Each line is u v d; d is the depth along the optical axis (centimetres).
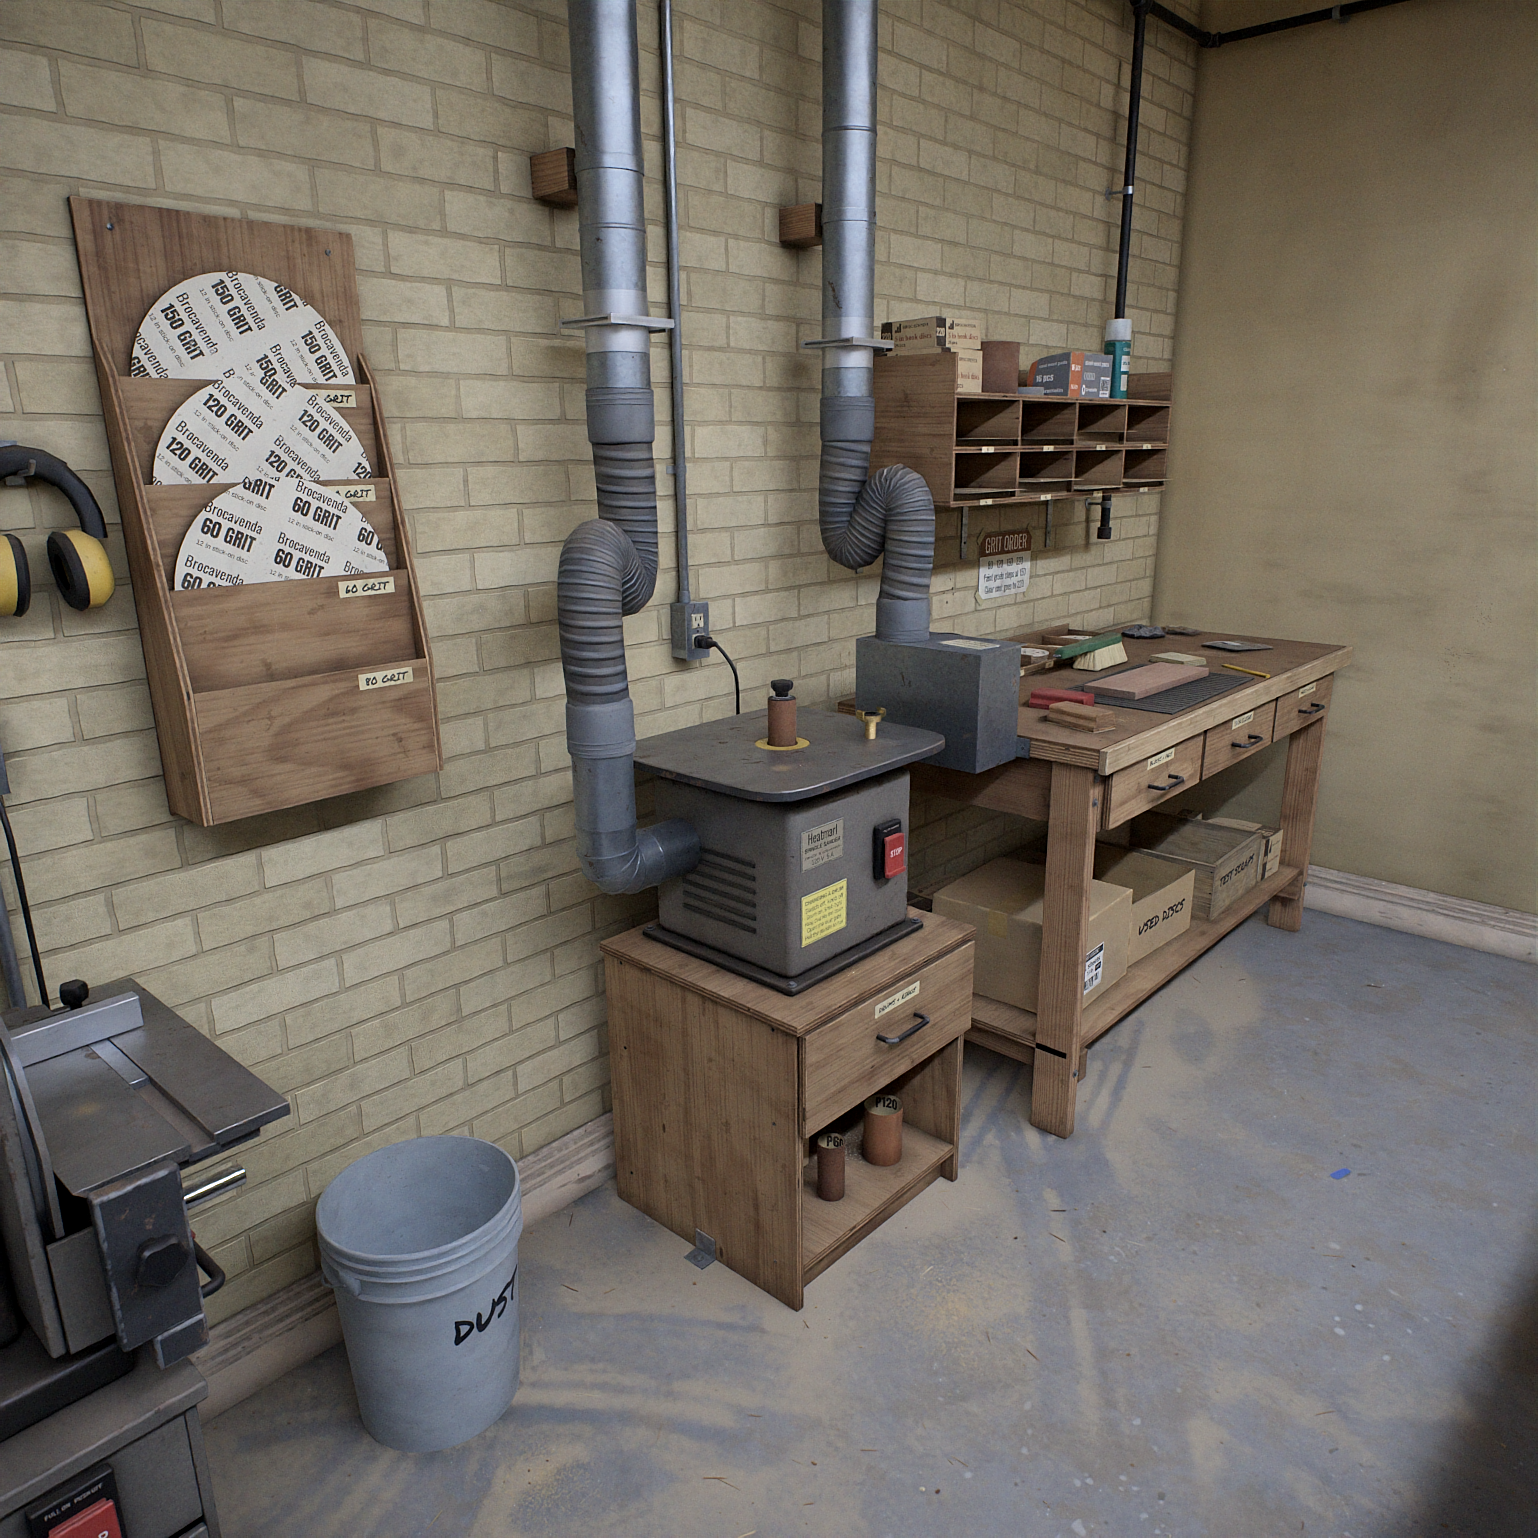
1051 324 304.8
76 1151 100.4
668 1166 214.5
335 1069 185.2
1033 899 265.2
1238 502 356.9
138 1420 101.6
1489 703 322.6
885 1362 187.1
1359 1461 168.4
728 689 237.6
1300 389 338.0
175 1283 100.4
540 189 181.3
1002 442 244.7
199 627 148.1
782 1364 186.9
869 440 227.3
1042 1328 194.1
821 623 256.2
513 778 201.0
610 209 173.4
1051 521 322.7
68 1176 97.0
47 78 133.3
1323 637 348.6
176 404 146.2
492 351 182.7
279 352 156.2
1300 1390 181.0
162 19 140.7
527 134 180.4
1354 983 315.9
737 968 198.4
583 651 175.2
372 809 181.6
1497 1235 215.8
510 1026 210.7
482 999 204.7
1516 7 286.0
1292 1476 166.0
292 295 156.1
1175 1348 189.5
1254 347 344.1
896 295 254.8
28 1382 100.5
